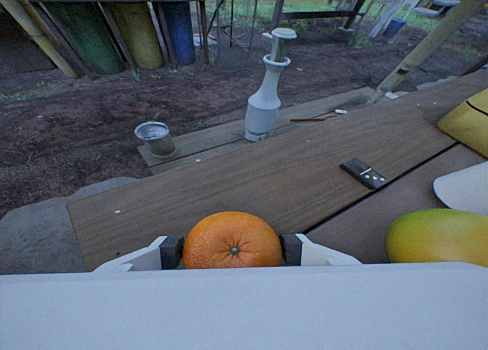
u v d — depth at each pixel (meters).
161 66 1.673
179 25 1.437
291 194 0.166
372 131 0.235
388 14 2.591
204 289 0.051
